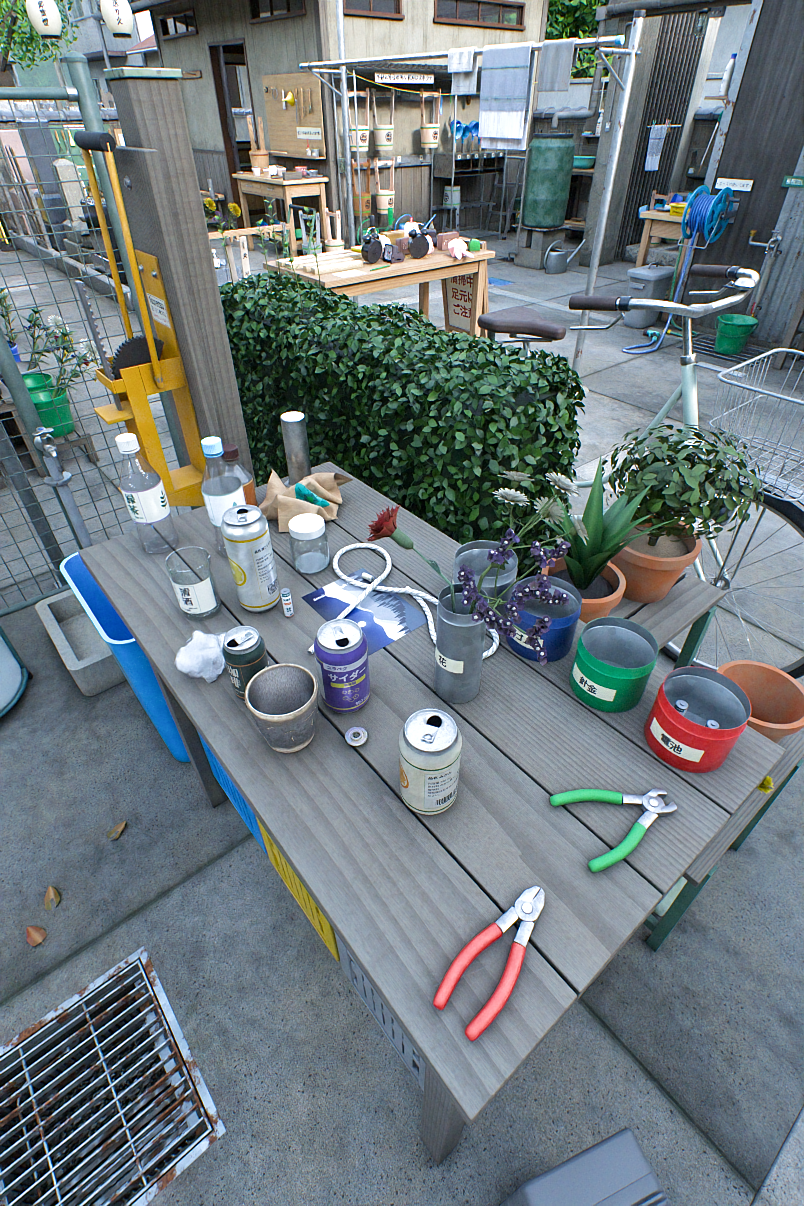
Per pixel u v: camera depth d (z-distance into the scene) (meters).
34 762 1.658
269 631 0.897
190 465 1.443
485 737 0.749
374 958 0.552
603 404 3.627
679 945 1.290
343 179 6.726
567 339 4.638
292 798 0.680
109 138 0.952
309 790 0.688
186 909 1.352
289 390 1.636
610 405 3.614
